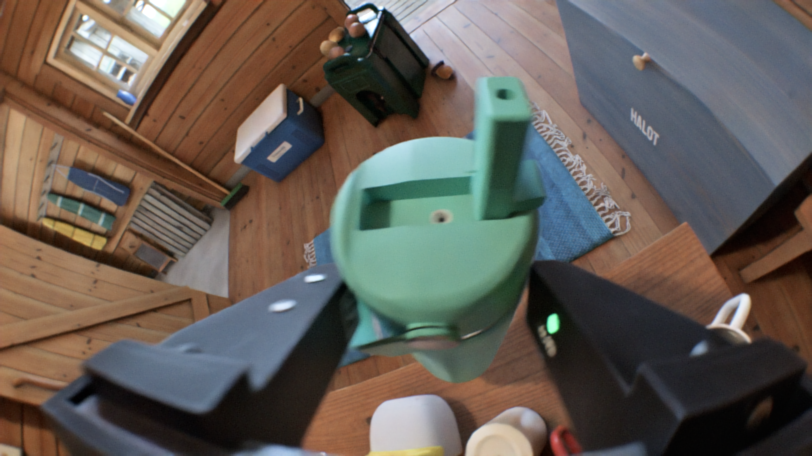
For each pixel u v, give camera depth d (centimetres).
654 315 6.4
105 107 146.1
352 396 41.0
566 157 102.8
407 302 8.5
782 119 30.1
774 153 30.5
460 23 159.6
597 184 93.8
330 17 161.1
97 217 199.4
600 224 88.8
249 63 167.2
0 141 114.8
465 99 137.5
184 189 207.6
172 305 144.7
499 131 6.3
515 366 31.5
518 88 6.5
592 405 5.4
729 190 44.3
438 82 151.1
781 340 46.4
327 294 9.0
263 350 6.1
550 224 98.0
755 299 55.3
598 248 87.5
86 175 170.5
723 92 38.0
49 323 76.7
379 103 146.1
